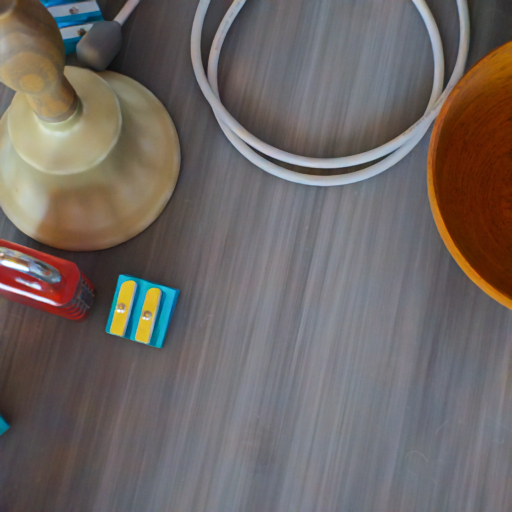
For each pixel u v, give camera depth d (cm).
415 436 42.3
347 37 46.0
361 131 45.1
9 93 45.4
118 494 41.9
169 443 42.3
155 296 42.4
